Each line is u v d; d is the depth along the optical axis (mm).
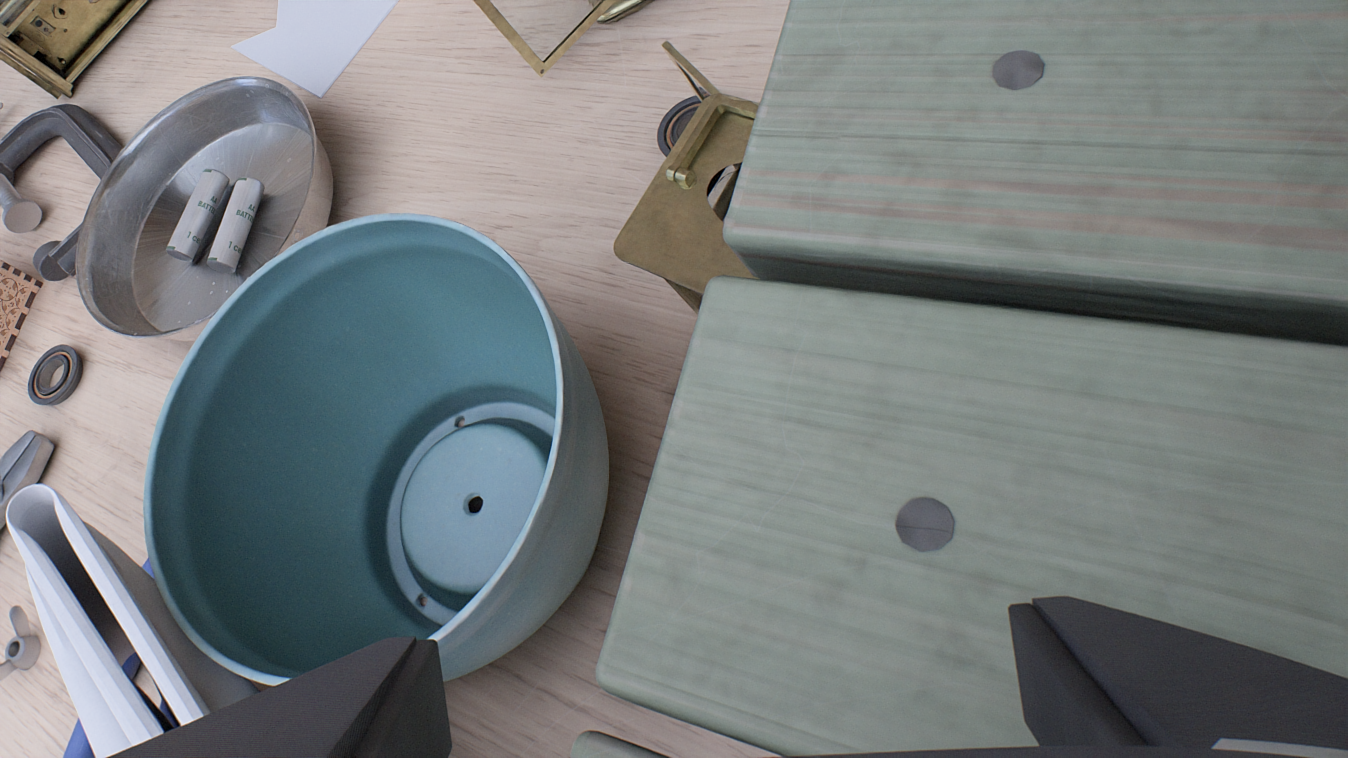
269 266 450
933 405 187
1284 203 175
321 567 460
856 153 216
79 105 776
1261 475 160
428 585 457
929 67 217
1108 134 194
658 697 188
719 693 183
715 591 191
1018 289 198
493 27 607
